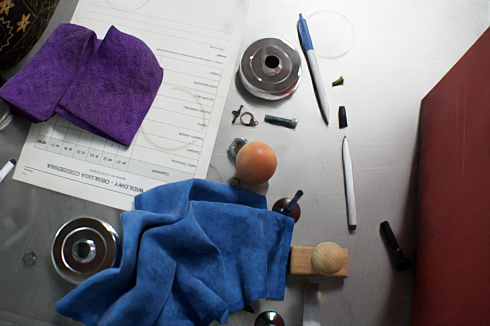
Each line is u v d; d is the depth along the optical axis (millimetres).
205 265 536
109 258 538
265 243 535
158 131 605
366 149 595
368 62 634
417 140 598
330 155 593
